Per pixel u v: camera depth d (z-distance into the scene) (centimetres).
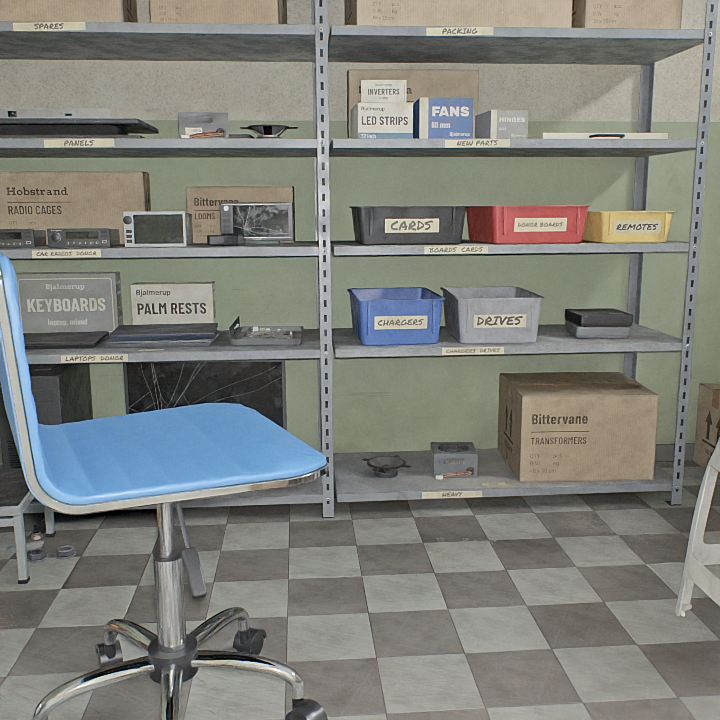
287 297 290.9
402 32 232.3
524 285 297.2
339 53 258.6
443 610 198.8
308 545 237.6
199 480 124.5
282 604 202.4
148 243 246.2
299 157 281.9
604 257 297.7
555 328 288.0
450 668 173.8
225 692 165.6
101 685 145.2
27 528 251.5
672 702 161.4
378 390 300.3
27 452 112.9
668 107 289.1
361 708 160.0
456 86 265.7
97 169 277.1
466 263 293.9
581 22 245.8
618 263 298.5
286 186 266.3
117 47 246.9
